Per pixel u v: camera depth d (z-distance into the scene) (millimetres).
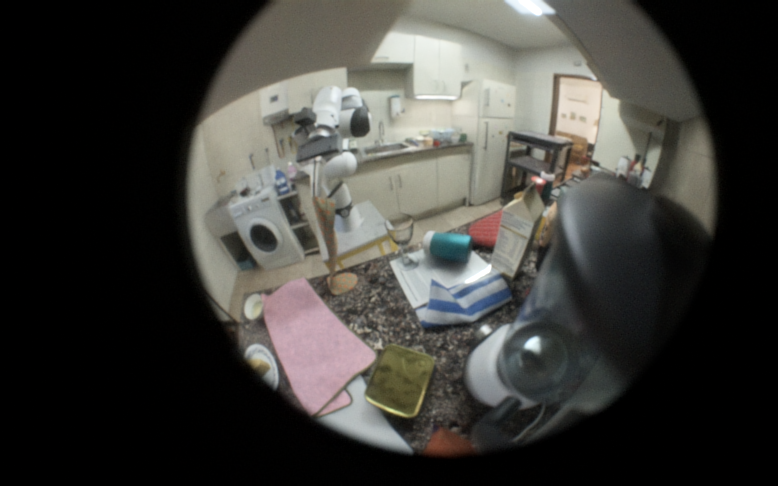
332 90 355
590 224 51
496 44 2132
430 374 157
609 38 101
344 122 423
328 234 322
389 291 376
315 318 255
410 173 1725
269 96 814
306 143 317
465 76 2149
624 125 1105
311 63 82
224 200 753
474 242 527
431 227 2000
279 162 1268
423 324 301
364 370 178
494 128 1979
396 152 1558
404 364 169
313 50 63
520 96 2733
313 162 311
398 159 1591
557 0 78
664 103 168
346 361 186
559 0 77
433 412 123
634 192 75
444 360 231
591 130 4726
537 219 322
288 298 270
